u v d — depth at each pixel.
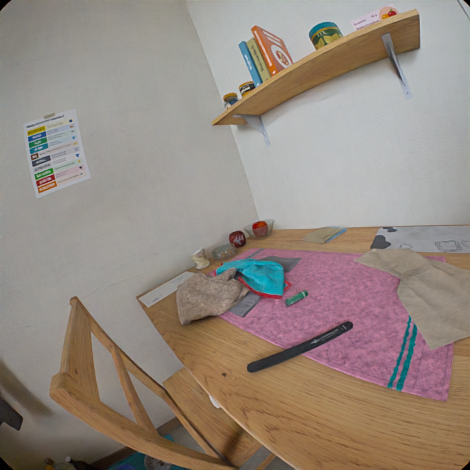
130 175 0.644
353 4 0.289
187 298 0.455
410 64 0.297
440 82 0.260
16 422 0.200
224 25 0.650
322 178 0.703
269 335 0.302
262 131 0.799
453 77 0.221
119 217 0.622
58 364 0.429
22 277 0.392
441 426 0.064
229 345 0.310
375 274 0.349
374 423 0.110
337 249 0.536
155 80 0.671
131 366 0.463
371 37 0.254
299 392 0.186
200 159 0.832
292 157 0.763
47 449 0.263
